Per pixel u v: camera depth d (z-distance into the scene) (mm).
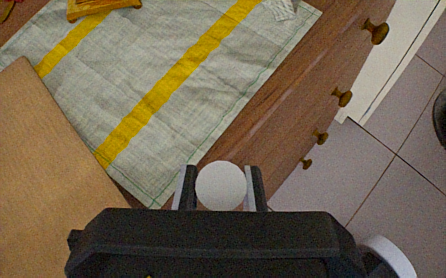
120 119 294
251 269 125
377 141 1169
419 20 656
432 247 1032
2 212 264
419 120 1188
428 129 1174
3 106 298
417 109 1203
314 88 456
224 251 130
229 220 144
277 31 318
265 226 141
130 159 281
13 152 283
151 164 279
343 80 658
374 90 933
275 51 310
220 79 303
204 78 303
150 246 131
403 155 1146
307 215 147
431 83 1238
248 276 123
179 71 307
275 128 415
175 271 124
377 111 1207
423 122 1185
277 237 136
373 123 1192
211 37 318
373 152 1156
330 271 133
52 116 292
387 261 849
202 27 322
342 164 1147
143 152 283
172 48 316
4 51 327
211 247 132
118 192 261
